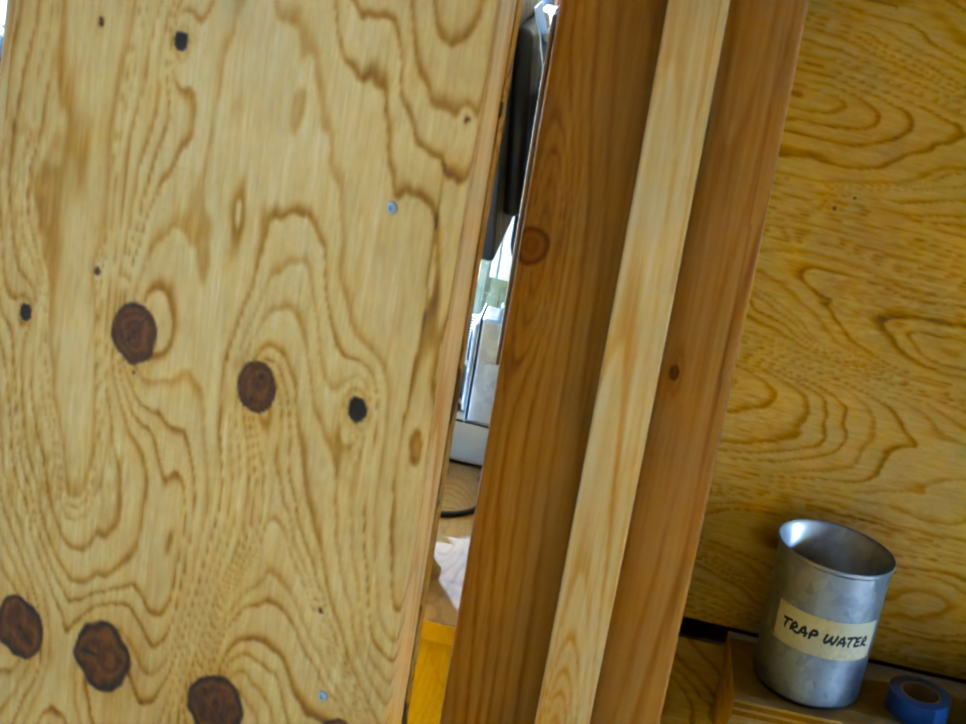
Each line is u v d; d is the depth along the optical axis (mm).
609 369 973
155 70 945
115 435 1009
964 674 1525
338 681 999
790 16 924
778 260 1444
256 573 1000
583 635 1020
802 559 1389
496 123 938
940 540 1494
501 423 1009
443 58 891
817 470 1490
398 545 966
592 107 952
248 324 963
